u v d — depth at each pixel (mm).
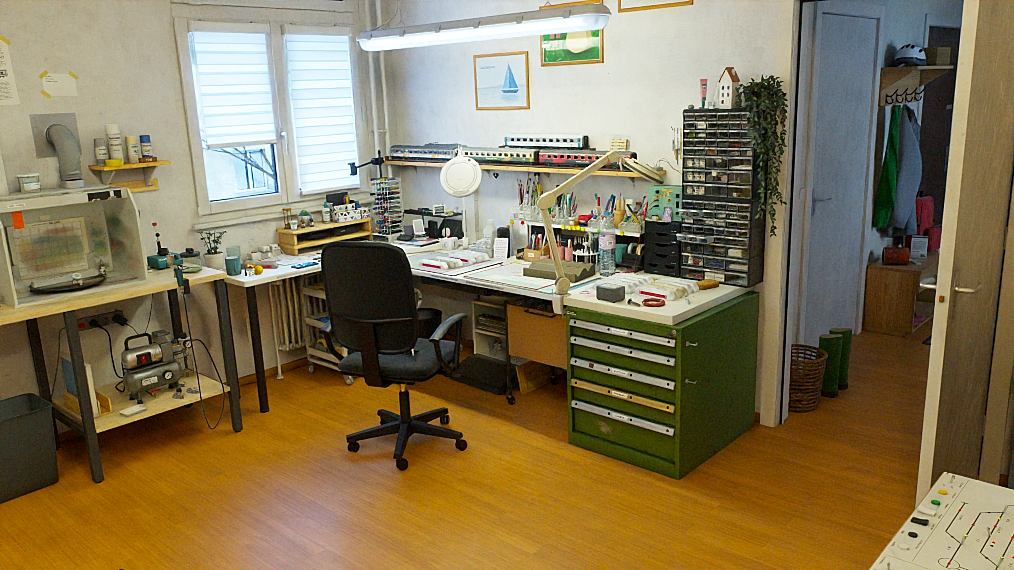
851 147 4879
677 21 3920
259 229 4820
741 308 3727
